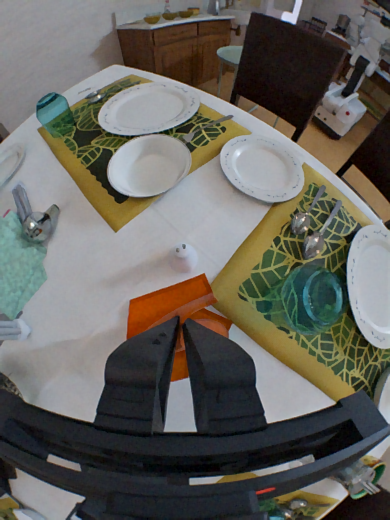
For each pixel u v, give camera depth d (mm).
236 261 315
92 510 90
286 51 429
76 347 273
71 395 249
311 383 263
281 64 487
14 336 227
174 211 338
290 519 157
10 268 269
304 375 266
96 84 478
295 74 488
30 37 417
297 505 170
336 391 255
